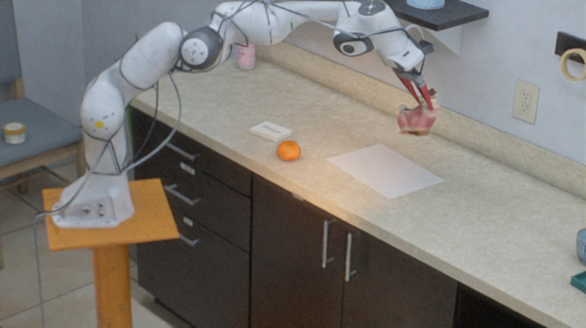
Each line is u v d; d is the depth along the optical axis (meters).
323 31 3.507
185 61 2.589
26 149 3.781
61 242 2.669
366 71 3.421
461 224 2.747
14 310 3.619
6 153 3.723
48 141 3.856
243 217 3.146
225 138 3.085
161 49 2.637
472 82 3.136
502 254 2.624
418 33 3.228
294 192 2.886
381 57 2.662
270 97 3.407
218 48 2.607
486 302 2.772
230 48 2.748
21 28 4.283
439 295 2.671
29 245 4.024
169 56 2.653
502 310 2.862
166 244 3.480
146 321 3.654
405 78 2.731
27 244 4.029
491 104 3.110
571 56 2.856
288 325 3.140
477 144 3.163
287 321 3.138
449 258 2.580
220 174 3.166
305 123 3.244
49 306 3.667
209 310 3.412
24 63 4.349
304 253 2.994
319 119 3.283
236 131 3.138
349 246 2.794
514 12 2.967
